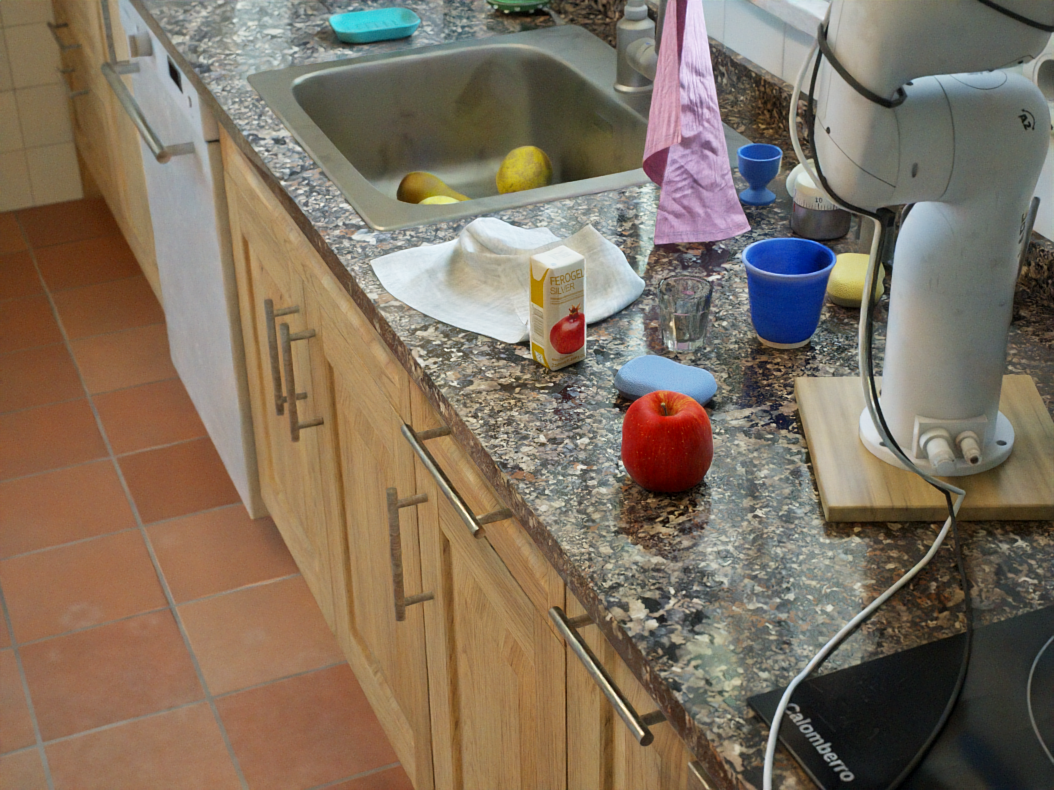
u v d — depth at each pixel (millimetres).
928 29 1164
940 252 1292
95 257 3911
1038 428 1427
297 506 2488
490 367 1568
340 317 1994
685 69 1677
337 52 2355
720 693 1164
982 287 1298
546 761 1607
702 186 1762
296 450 2408
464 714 1855
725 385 1531
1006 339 1348
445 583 1819
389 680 2165
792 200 1886
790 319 1562
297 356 2262
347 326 1972
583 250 1672
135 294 3742
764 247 1598
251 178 2313
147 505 3012
